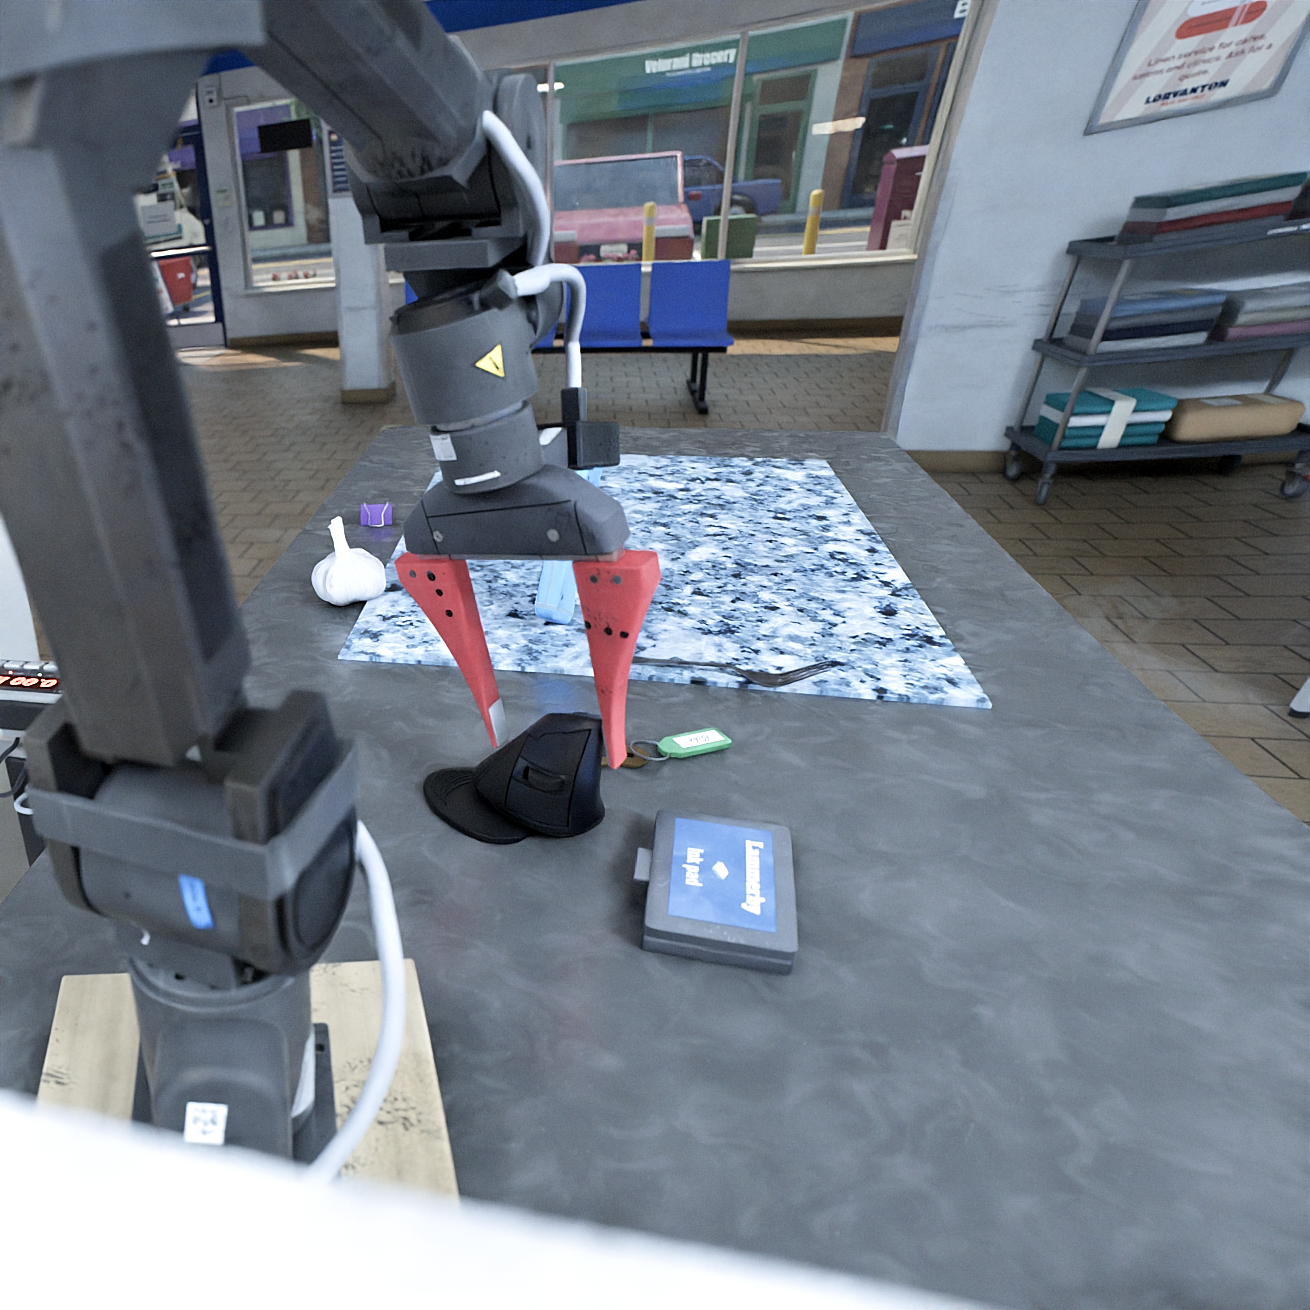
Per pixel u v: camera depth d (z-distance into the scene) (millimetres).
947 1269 289
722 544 839
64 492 223
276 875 273
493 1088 396
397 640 761
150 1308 71
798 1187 327
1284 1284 269
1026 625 639
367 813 578
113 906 327
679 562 816
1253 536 2971
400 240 398
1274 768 1970
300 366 8103
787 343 6923
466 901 498
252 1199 80
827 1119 347
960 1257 292
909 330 3771
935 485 911
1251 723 2120
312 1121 373
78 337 196
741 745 572
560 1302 66
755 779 540
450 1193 340
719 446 1114
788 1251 308
